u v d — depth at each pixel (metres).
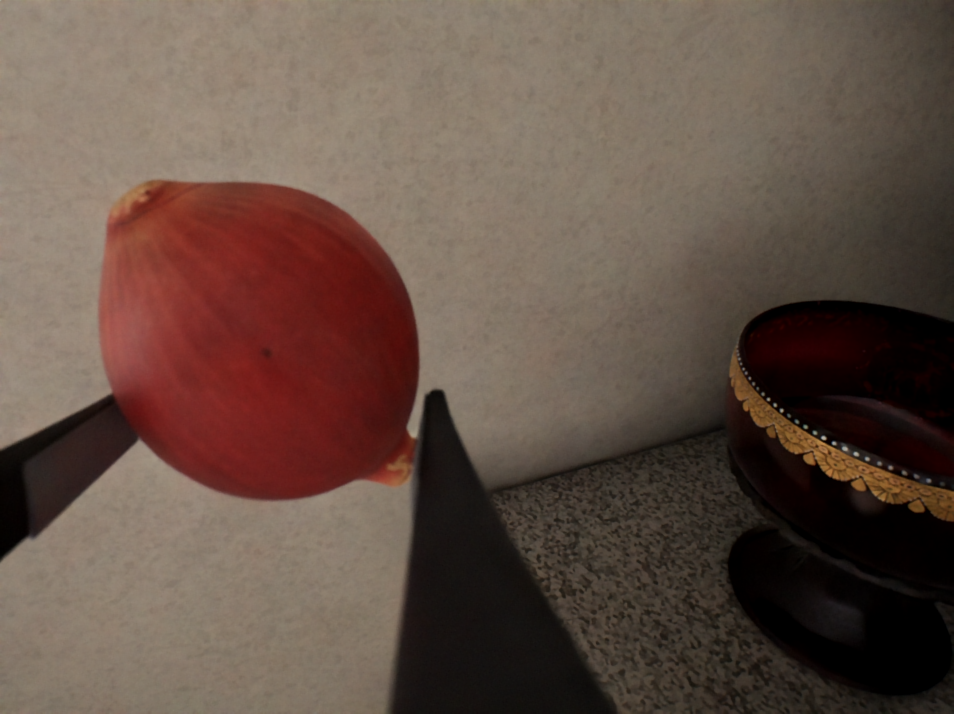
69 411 0.336
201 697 0.435
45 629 0.382
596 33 0.336
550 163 0.357
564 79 0.341
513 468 0.433
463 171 0.345
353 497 0.406
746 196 0.401
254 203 0.137
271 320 0.123
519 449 0.428
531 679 0.062
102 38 0.278
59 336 0.320
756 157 0.392
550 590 0.365
